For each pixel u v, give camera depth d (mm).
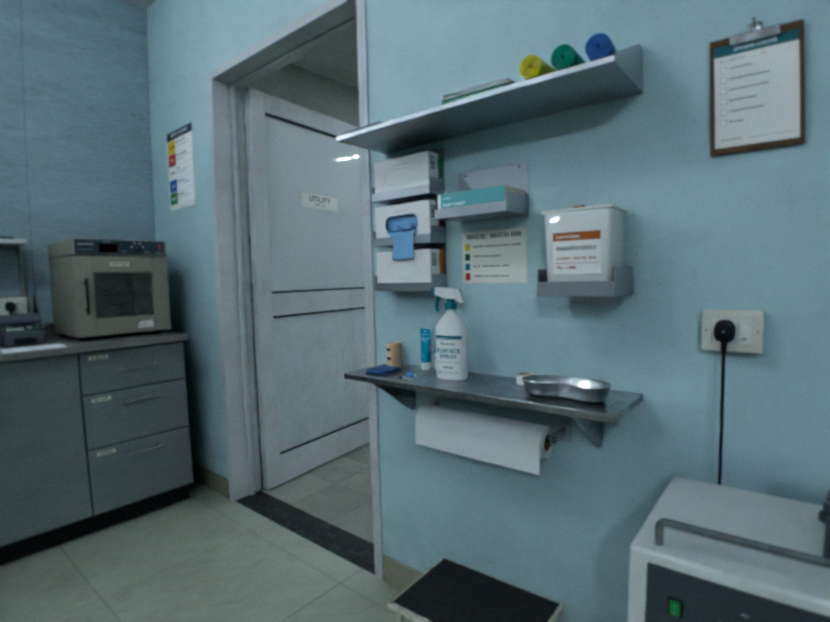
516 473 1350
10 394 1785
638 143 1086
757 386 972
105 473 2053
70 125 2397
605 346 1168
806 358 916
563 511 1267
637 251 1105
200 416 2546
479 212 1224
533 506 1323
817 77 871
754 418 979
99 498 2034
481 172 1350
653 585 746
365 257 1658
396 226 1492
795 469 938
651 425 1112
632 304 1121
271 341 2486
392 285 1491
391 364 1539
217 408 2419
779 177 923
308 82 3575
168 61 2516
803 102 880
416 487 1595
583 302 1193
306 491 2477
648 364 1107
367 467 2781
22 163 2245
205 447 2537
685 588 716
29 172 2269
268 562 1845
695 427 1052
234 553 1910
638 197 1095
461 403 1454
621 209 1060
